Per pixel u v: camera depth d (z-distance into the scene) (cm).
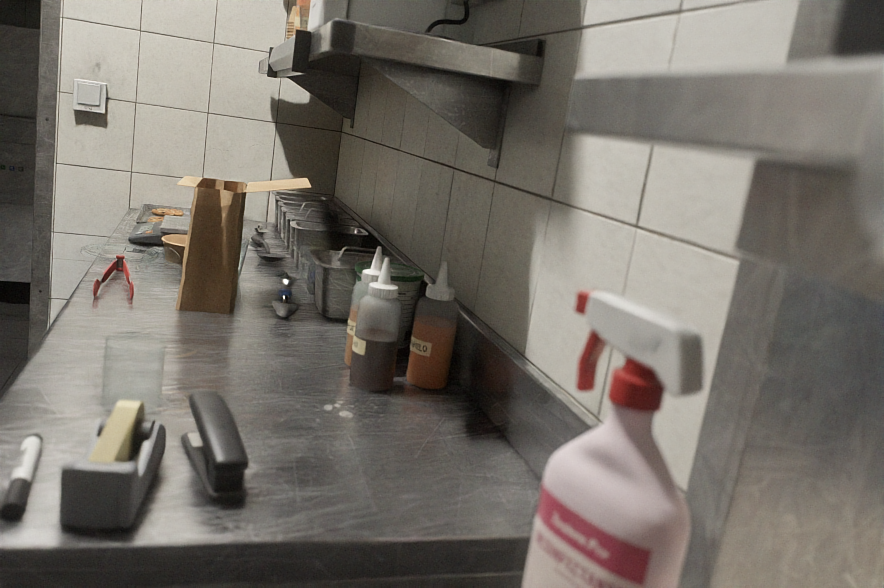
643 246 73.3
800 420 57.2
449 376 117.1
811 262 36.0
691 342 45.4
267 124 234.2
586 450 49.7
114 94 220.3
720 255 62.6
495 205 110.8
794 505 59.1
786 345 55.1
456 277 124.7
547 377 90.8
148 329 117.9
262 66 209.4
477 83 108.3
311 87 217.5
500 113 110.3
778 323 54.4
